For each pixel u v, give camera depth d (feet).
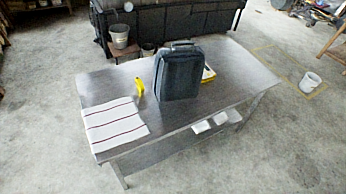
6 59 8.113
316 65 10.904
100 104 3.509
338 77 10.277
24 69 7.780
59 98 6.900
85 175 5.101
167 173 5.470
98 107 3.449
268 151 6.311
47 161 5.202
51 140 5.682
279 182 5.542
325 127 7.367
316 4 14.087
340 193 5.467
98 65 8.467
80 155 5.493
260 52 10.949
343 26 9.822
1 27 8.392
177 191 5.127
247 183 5.457
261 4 17.977
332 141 6.883
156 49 9.807
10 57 8.242
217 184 5.372
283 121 7.353
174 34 9.937
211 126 5.966
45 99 6.780
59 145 5.608
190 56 3.131
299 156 6.267
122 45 7.577
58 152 5.446
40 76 7.590
